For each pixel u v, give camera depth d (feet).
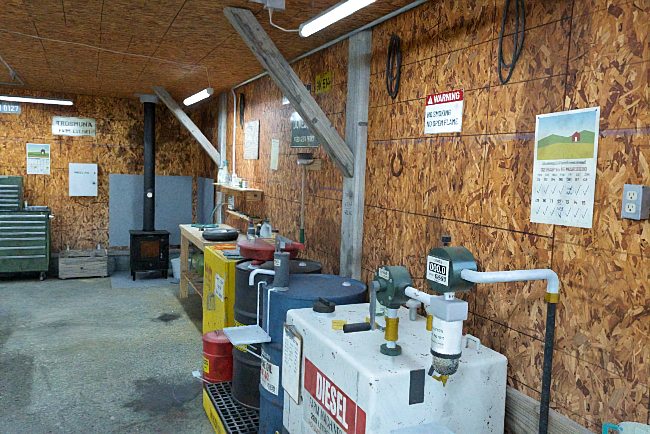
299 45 12.753
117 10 10.419
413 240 9.434
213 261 14.791
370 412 5.924
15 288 22.115
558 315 6.563
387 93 10.245
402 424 6.077
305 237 14.105
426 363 6.303
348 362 6.389
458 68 8.298
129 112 25.939
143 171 26.454
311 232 13.727
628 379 5.745
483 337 7.785
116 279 24.258
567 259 6.437
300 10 9.865
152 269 24.289
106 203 25.907
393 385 5.977
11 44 14.237
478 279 5.137
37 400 12.209
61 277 23.802
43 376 13.513
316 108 10.623
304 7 9.666
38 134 24.477
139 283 23.637
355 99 11.038
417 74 9.320
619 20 5.837
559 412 6.566
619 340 5.833
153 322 18.141
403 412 6.068
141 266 24.081
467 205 8.098
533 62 6.920
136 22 11.265
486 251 7.718
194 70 16.939
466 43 8.127
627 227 5.739
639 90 5.624
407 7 9.099
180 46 13.440
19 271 22.976
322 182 13.079
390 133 10.143
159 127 26.565
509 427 7.191
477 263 7.895
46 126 24.575
